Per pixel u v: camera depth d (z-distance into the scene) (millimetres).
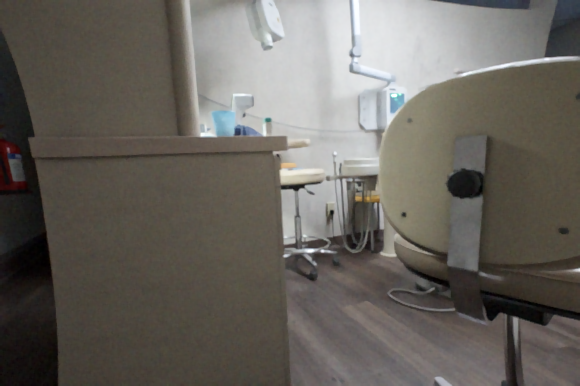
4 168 2424
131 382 773
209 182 798
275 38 2067
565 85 437
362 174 2211
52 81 686
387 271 2241
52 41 682
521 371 713
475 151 494
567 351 1354
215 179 803
